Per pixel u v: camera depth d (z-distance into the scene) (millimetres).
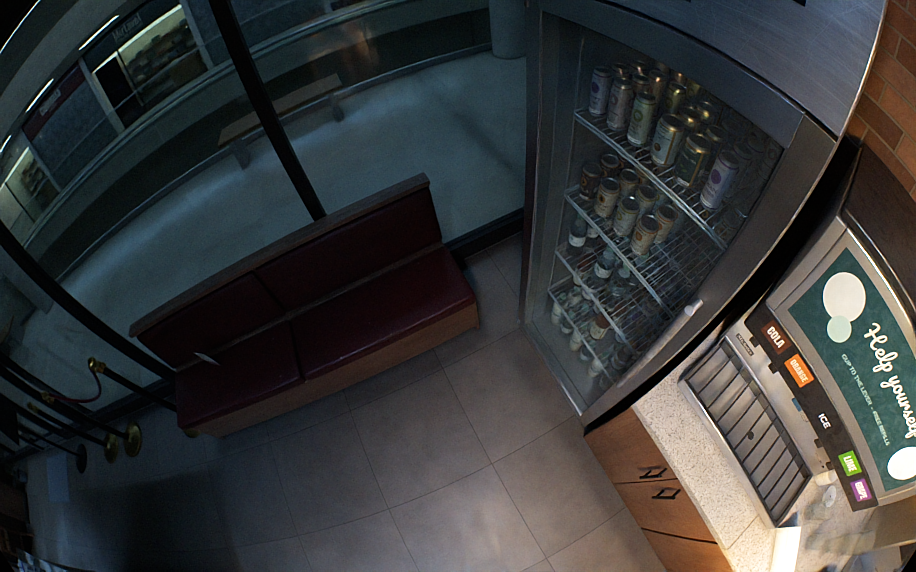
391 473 1525
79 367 1959
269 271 1463
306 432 1684
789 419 590
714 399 735
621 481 1150
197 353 1393
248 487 1453
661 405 799
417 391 1803
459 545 1258
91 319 1127
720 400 752
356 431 1681
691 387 773
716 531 519
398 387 1827
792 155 270
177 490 1369
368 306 1656
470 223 2503
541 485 1409
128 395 1670
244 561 1135
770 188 323
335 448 1623
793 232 762
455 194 2706
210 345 1524
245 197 3115
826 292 339
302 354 1524
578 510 1292
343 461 1575
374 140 3343
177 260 2708
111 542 898
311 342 1560
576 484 1381
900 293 175
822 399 352
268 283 1500
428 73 4212
